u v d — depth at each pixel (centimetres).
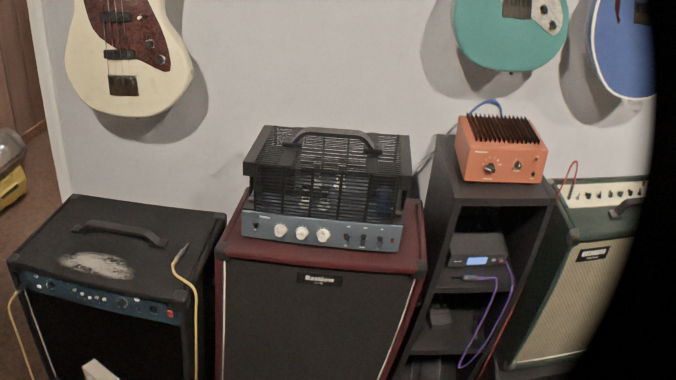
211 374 128.1
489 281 78.4
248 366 105.8
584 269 58.2
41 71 148.5
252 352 103.4
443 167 90.8
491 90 93.9
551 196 66.0
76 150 154.6
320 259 86.4
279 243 93.9
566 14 67.1
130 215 130.2
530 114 89.7
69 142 154.7
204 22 122.4
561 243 62.6
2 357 146.7
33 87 332.2
